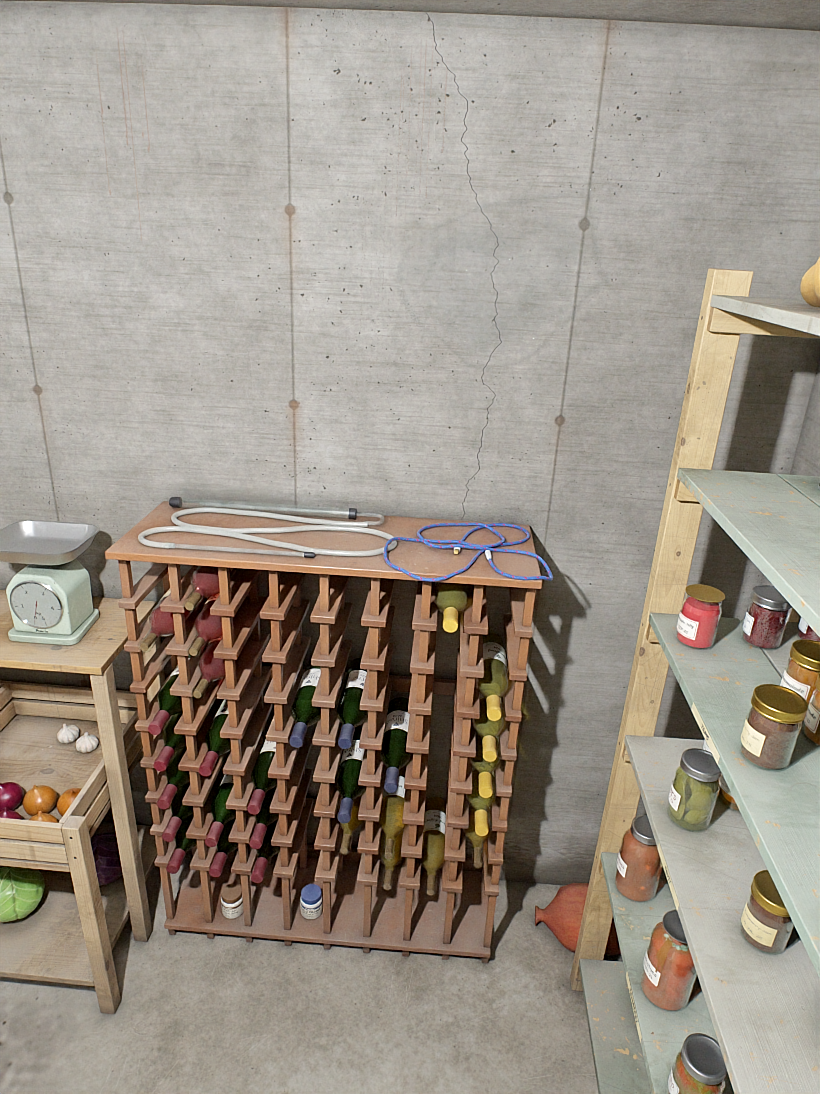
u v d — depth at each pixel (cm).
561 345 154.2
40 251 153.0
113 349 160.4
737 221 142.7
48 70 139.4
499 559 150.0
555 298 150.5
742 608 176.1
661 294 148.9
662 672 145.6
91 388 164.2
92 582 184.3
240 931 189.2
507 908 207.4
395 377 159.1
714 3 118.7
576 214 144.0
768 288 147.2
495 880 178.6
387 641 162.0
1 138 144.7
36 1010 173.2
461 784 166.2
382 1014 177.0
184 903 196.2
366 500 170.9
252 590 173.9
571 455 163.6
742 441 159.9
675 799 127.1
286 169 143.9
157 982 181.6
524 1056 169.1
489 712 152.1
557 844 209.6
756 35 130.3
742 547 98.5
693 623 126.2
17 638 162.5
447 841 177.7
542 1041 172.6
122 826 175.3
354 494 170.5
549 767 198.7
